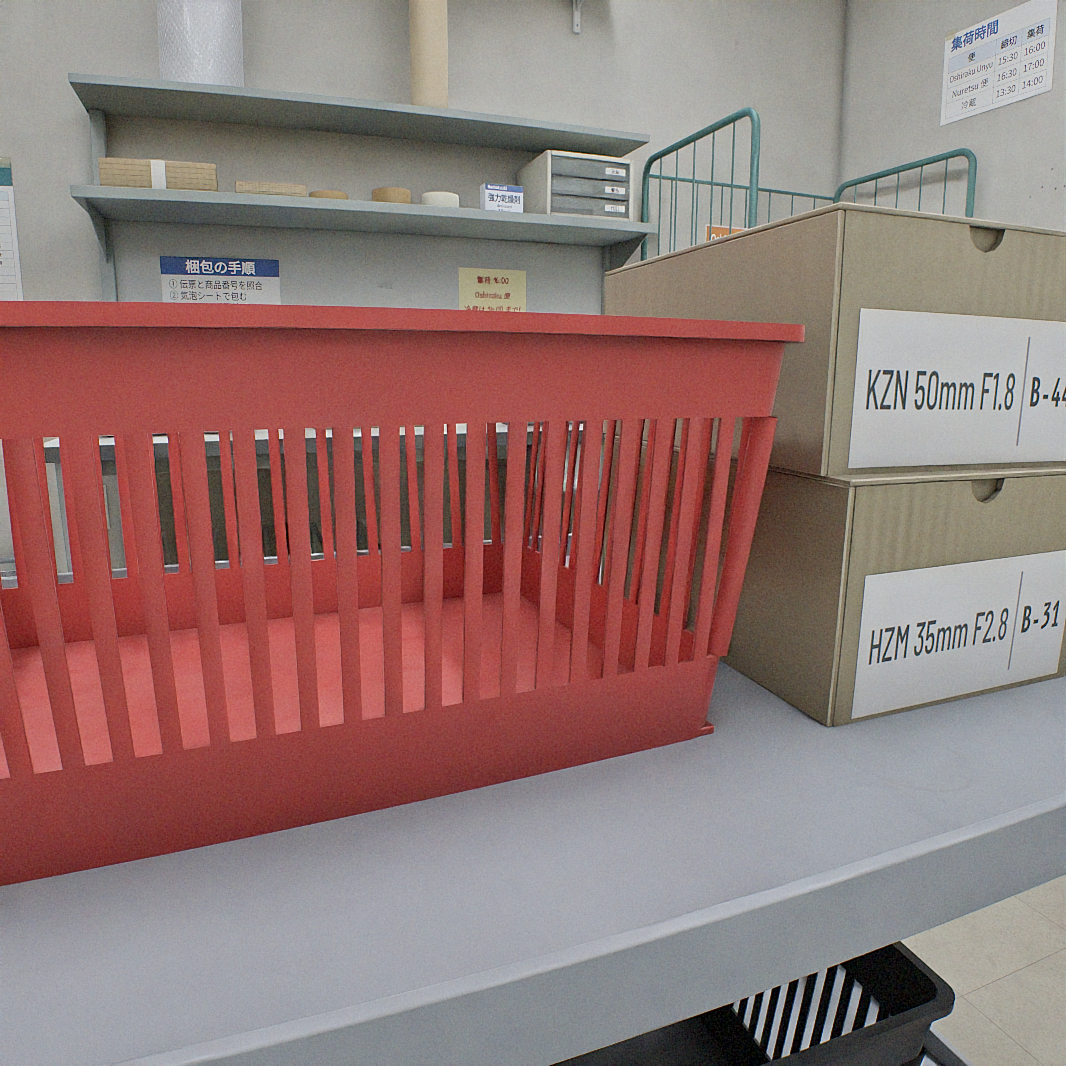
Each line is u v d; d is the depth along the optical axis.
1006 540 0.343
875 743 0.312
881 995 0.401
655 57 2.293
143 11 1.797
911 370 0.317
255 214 1.824
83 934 0.200
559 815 0.262
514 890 0.223
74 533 0.410
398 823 0.257
